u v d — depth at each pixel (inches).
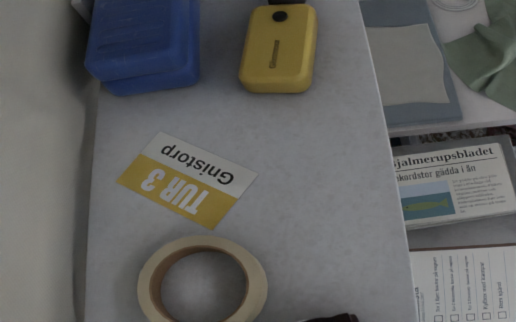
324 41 21.89
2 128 17.44
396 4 62.18
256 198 19.53
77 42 23.39
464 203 49.73
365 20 62.01
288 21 21.12
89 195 22.53
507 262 48.12
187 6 21.85
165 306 18.47
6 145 17.54
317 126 20.27
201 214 19.67
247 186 19.77
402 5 61.94
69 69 22.42
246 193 19.69
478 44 58.77
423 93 56.38
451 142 54.59
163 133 21.50
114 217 20.37
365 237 18.11
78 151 22.23
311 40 20.70
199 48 22.63
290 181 19.54
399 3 62.16
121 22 21.06
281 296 17.83
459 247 49.77
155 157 21.09
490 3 60.82
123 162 21.33
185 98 22.04
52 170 20.09
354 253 17.96
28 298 17.16
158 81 21.55
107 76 20.97
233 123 21.06
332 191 19.06
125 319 18.55
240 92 21.62
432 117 55.02
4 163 17.29
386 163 19.09
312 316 17.33
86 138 23.06
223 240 18.30
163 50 19.94
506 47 56.18
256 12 21.66
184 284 18.68
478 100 55.95
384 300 17.08
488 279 47.85
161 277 18.79
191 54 21.50
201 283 18.58
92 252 19.93
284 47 20.60
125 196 20.66
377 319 16.86
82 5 22.87
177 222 19.75
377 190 18.73
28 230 17.97
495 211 48.76
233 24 23.25
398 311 16.83
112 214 20.44
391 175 18.86
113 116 22.41
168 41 20.07
